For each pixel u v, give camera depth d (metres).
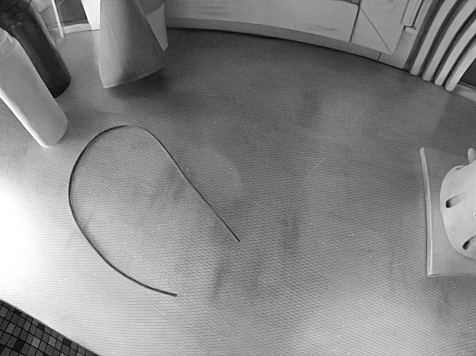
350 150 0.416
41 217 0.376
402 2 0.343
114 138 0.433
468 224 0.299
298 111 0.448
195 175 0.403
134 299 0.329
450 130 0.435
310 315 0.319
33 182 0.403
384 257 0.345
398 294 0.321
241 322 0.318
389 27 0.401
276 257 0.352
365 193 0.386
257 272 0.345
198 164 0.410
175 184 0.397
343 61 0.501
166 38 0.503
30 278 0.332
